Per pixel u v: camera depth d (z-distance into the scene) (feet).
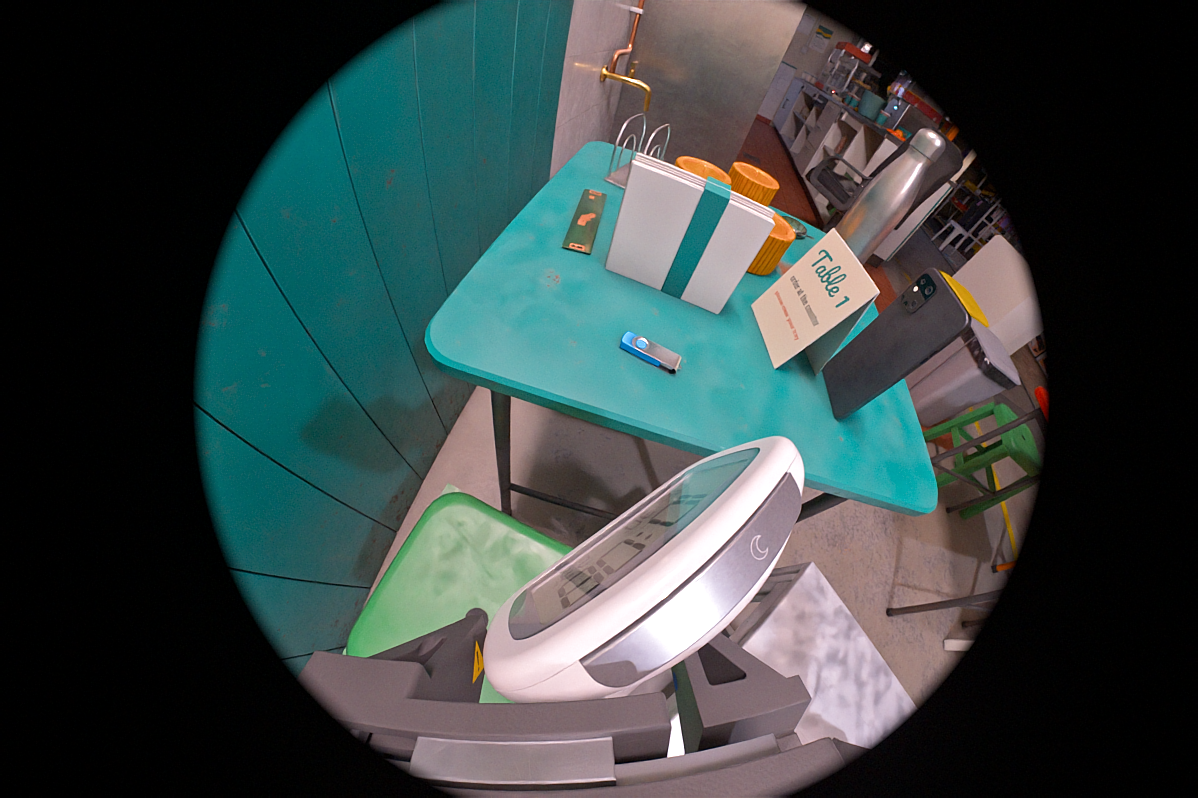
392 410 1.991
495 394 1.229
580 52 2.561
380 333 1.640
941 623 3.179
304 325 1.123
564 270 1.154
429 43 1.065
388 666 0.197
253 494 1.030
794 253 1.737
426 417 2.505
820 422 1.079
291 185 0.831
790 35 3.324
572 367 0.941
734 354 1.141
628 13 3.153
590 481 3.202
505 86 1.771
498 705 0.182
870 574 3.353
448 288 2.194
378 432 1.897
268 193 0.761
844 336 1.017
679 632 0.237
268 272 0.892
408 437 2.304
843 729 1.040
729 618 0.258
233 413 0.880
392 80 1.009
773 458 0.350
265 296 0.896
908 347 0.847
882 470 1.041
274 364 1.021
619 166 1.771
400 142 1.229
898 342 0.886
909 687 2.682
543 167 2.965
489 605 1.285
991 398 6.738
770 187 1.687
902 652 2.899
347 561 1.838
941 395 4.451
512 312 0.994
